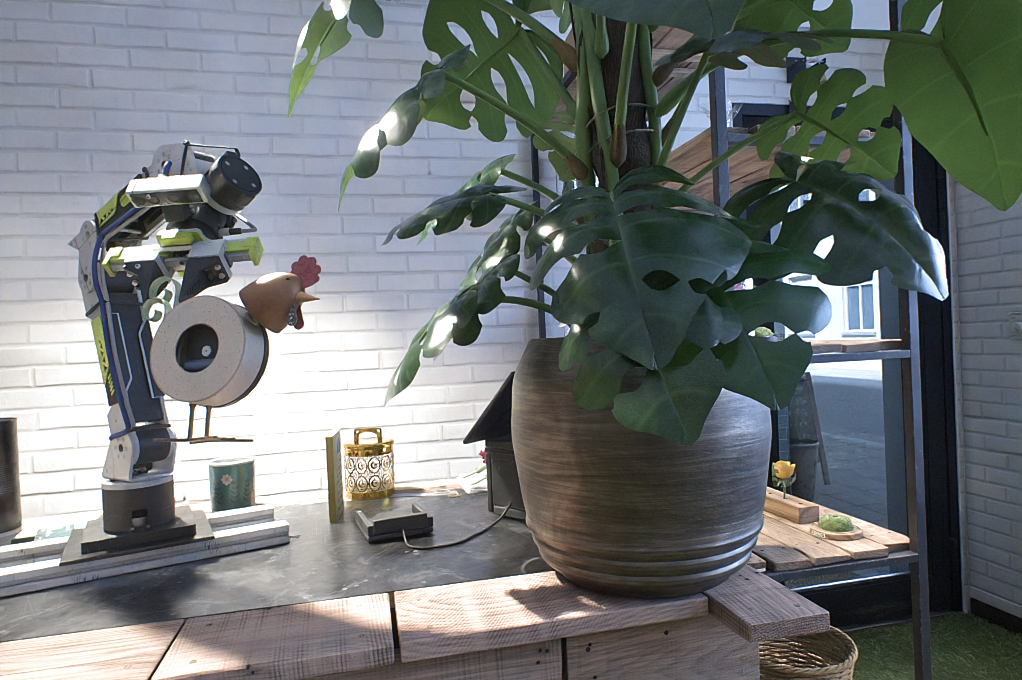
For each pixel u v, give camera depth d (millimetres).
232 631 704
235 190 824
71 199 1929
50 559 963
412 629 689
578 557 738
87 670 630
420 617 718
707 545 703
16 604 808
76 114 1933
